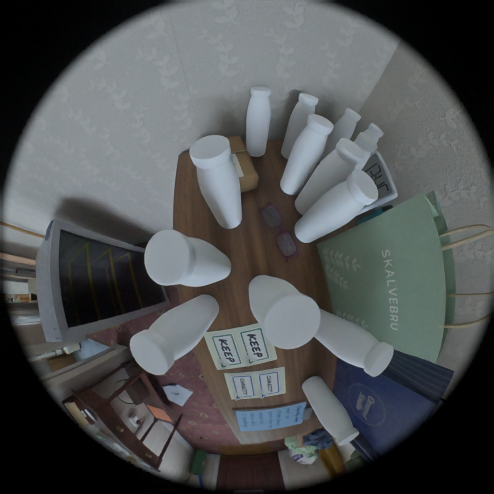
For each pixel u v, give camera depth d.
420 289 0.062
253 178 0.257
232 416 0.164
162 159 0.348
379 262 0.122
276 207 0.297
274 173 0.319
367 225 0.134
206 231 0.280
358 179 0.104
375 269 0.129
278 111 0.268
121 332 0.783
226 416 0.163
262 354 0.221
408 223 0.075
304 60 0.109
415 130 0.090
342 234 0.188
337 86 0.160
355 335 0.109
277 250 0.275
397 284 0.094
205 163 0.106
